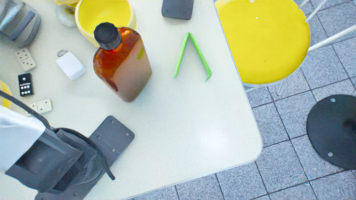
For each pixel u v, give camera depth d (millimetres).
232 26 883
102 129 492
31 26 555
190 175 481
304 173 1208
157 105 514
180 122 506
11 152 331
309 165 1217
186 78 529
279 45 866
